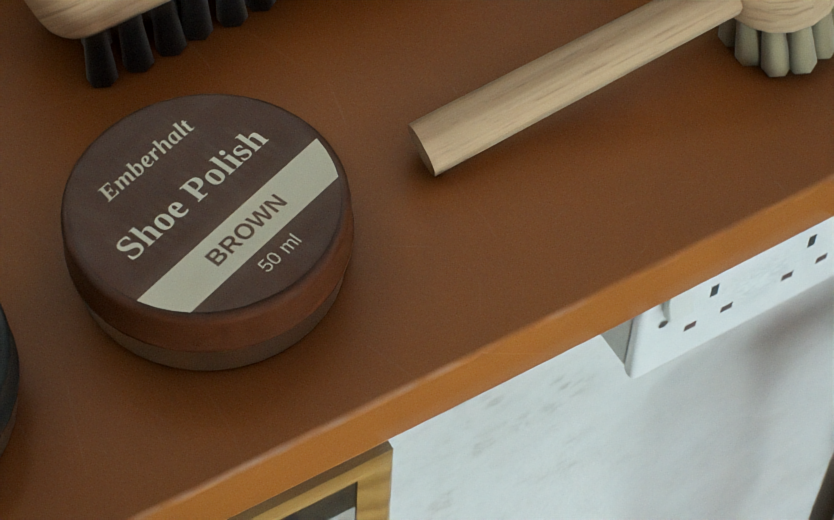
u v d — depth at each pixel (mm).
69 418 496
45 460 488
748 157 550
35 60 565
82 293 500
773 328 1119
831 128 557
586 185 543
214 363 501
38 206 535
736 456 1235
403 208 537
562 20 578
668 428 1143
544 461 1084
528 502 1113
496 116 534
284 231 499
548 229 534
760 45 564
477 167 546
